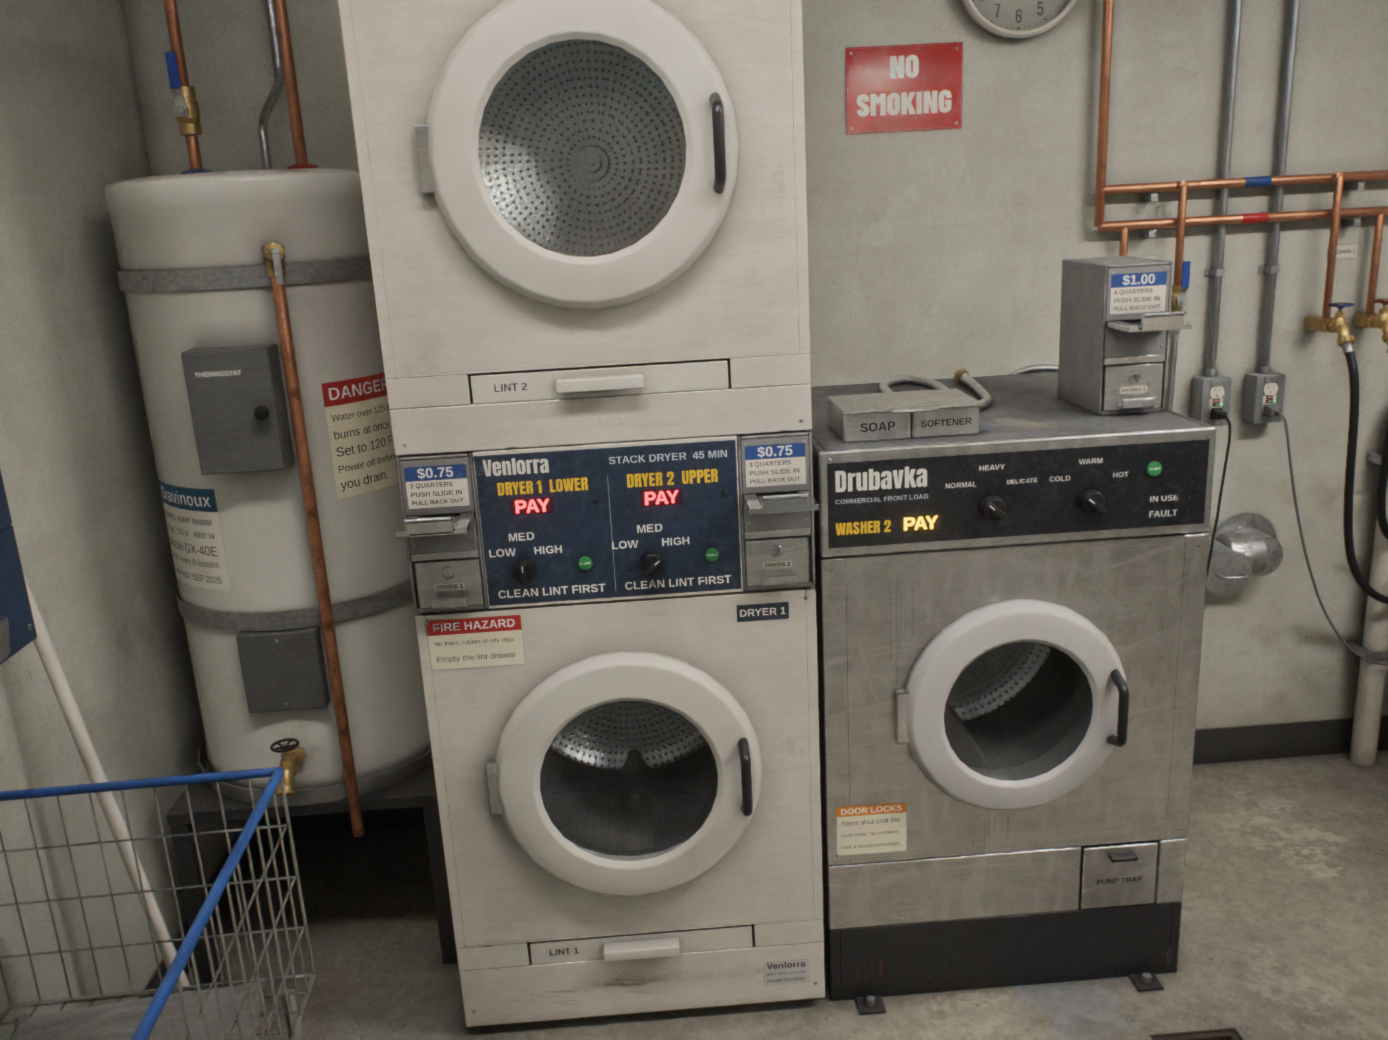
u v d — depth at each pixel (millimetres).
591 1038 2185
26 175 1995
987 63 2566
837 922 2201
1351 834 2712
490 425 1886
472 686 2008
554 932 2149
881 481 1970
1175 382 2787
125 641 2255
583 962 2170
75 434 2109
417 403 1870
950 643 2020
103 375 2236
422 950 2472
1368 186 2687
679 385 1887
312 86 2500
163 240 2029
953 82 2570
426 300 1827
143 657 2330
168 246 2029
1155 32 2568
